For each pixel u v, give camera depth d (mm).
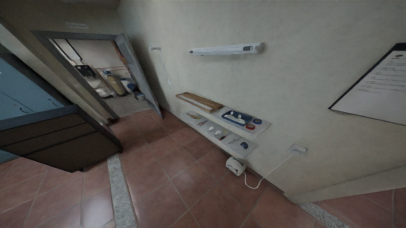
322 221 964
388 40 336
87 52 3230
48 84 1675
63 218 1038
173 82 1656
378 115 418
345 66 421
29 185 1322
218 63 853
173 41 1118
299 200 1002
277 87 636
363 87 411
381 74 371
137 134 2120
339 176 650
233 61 751
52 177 1402
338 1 361
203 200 1131
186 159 1579
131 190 1237
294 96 598
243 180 1295
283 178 1016
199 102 1123
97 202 1144
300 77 536
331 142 587
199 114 1579
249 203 1096
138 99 3820
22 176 1427
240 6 559
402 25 311
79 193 1226
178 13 876
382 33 337
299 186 924
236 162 1288
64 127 1100
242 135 1119
